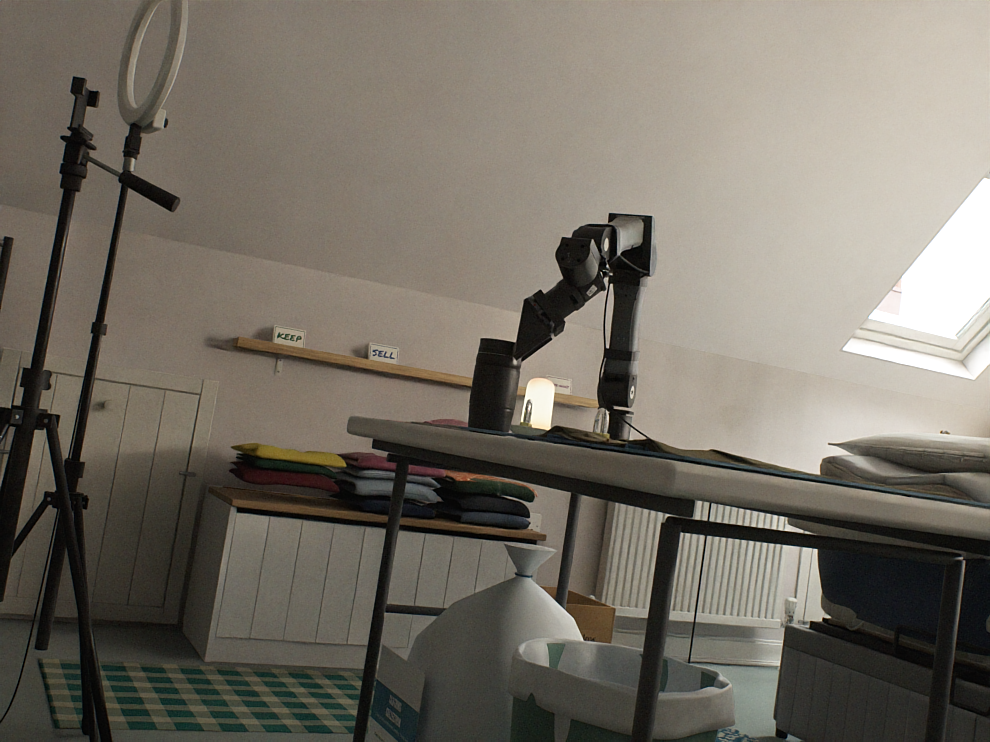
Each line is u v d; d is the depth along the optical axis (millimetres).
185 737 2383
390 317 3778
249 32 3038
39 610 3284
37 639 2059
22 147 3141
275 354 3606
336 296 3696
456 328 3884
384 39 3135
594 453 1357
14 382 3257
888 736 2844
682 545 4191
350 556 3271
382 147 3384
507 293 3913
